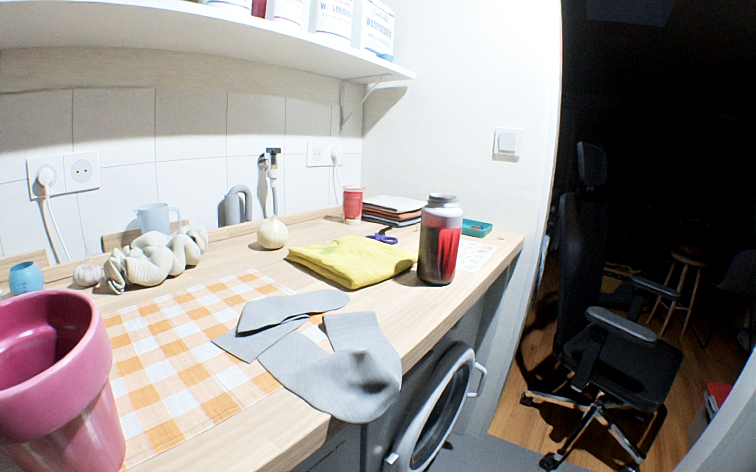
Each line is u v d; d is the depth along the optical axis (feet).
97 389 0.417
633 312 3.719
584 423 3.215
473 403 3.558
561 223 3.266
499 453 3.400
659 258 9.516
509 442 3.568
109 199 1.775
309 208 3.486
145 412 0.689
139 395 0.745
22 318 0.474
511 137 2.788
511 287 3.129
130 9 1.068
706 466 1.612
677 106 12.249
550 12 2.277
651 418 3.421
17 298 0.464
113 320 1.094
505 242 2.682
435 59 3.123
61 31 0.998
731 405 1.695
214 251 2.090
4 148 1.040
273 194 2.858
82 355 0.394
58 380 0.323
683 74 7.950
